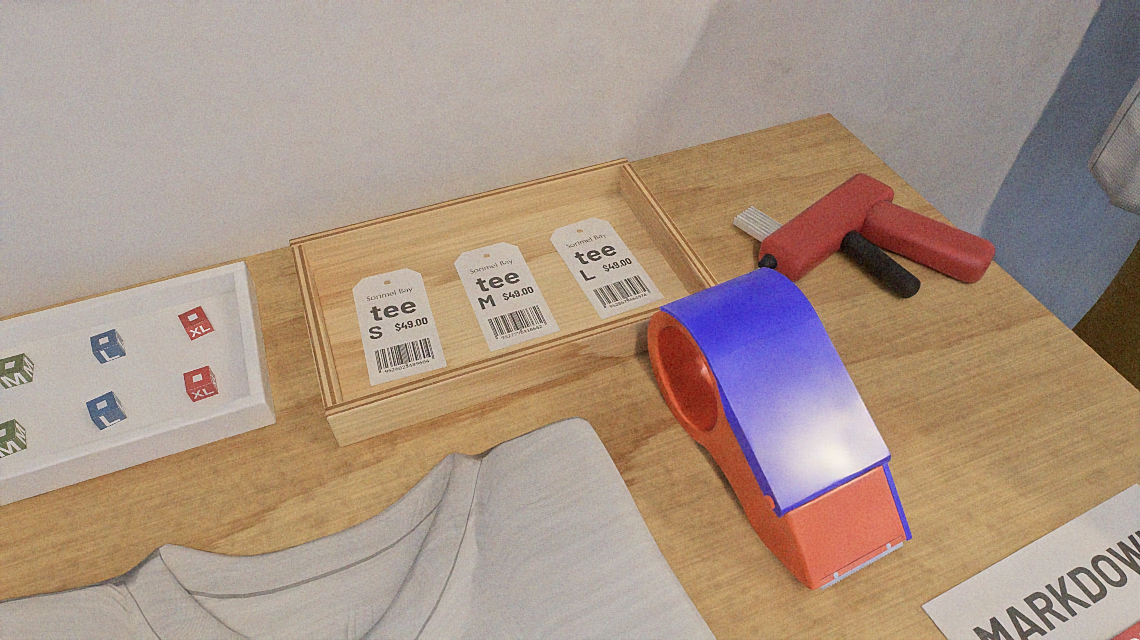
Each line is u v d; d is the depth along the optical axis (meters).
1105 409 0.429
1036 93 0.724
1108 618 0.349
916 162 0.729
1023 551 0.370
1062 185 0.867
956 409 0.429
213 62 0.417
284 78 0.438
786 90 0.596
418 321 0.464
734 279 0.395
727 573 0.364
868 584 0.360
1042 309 0.481
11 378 0.427
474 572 0.334
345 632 0.334
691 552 0.371
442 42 0.459
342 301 0.476
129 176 0.445
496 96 0.500
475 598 0.327
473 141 0.519
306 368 0.448
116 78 0.404
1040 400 0.433
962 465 0.404
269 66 0.430
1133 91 0.610
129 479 0.398
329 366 0.412
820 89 0.610
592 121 0.545
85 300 0.456
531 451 0.361
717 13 0.520
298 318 0.475
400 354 0.446
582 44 0.497
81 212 0.449
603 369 0.448
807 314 0.373
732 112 0.591
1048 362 0.452
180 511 0.386
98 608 0.327
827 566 0.346
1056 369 0.448
